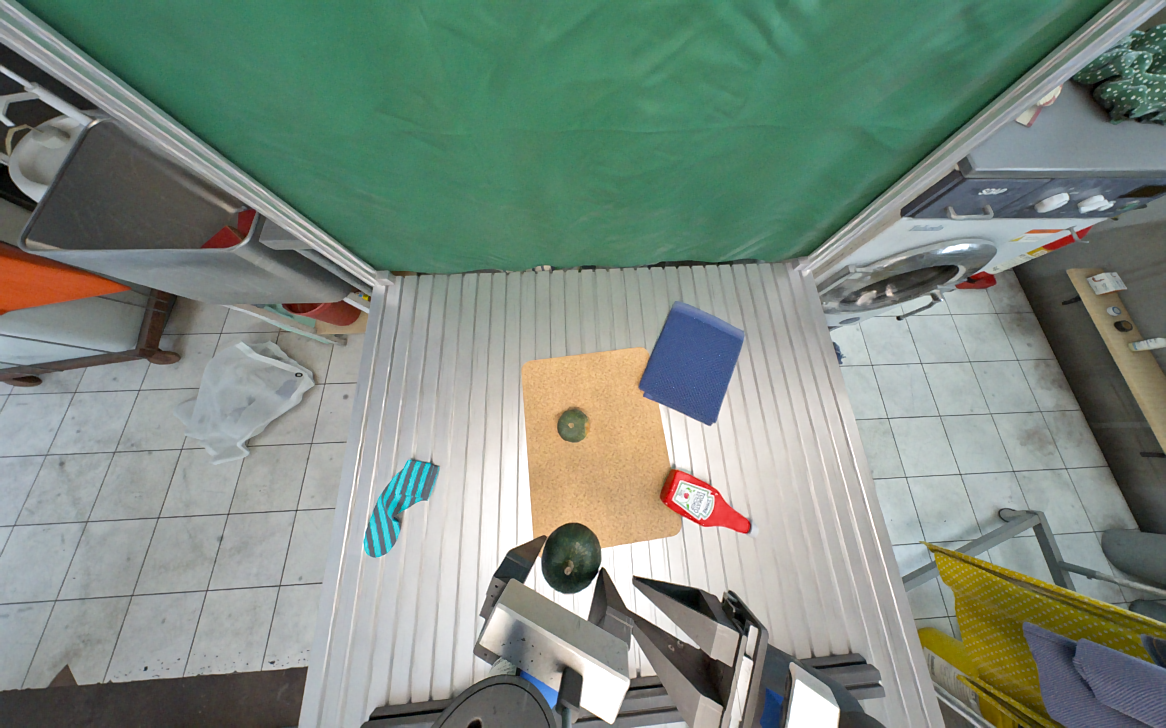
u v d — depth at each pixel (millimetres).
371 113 352
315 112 343
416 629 503
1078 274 1483
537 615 159
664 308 679
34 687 1110
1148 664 478
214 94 326
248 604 1206
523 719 112
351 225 532
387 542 527
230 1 256
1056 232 740
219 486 1320
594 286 701
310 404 1433
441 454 573
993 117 377
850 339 1643
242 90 322
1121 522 1428
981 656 870
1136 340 1391
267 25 272
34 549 1229
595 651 154
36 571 1209
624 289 702
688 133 400
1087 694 530
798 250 697
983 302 1744
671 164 444
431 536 534
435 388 608
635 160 432
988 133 394
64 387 1411
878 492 1423
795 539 556
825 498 578
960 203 621
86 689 1119
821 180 503
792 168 467
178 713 1106
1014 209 647
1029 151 553
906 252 785
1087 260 1547
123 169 840
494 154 414
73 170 759
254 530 1278
